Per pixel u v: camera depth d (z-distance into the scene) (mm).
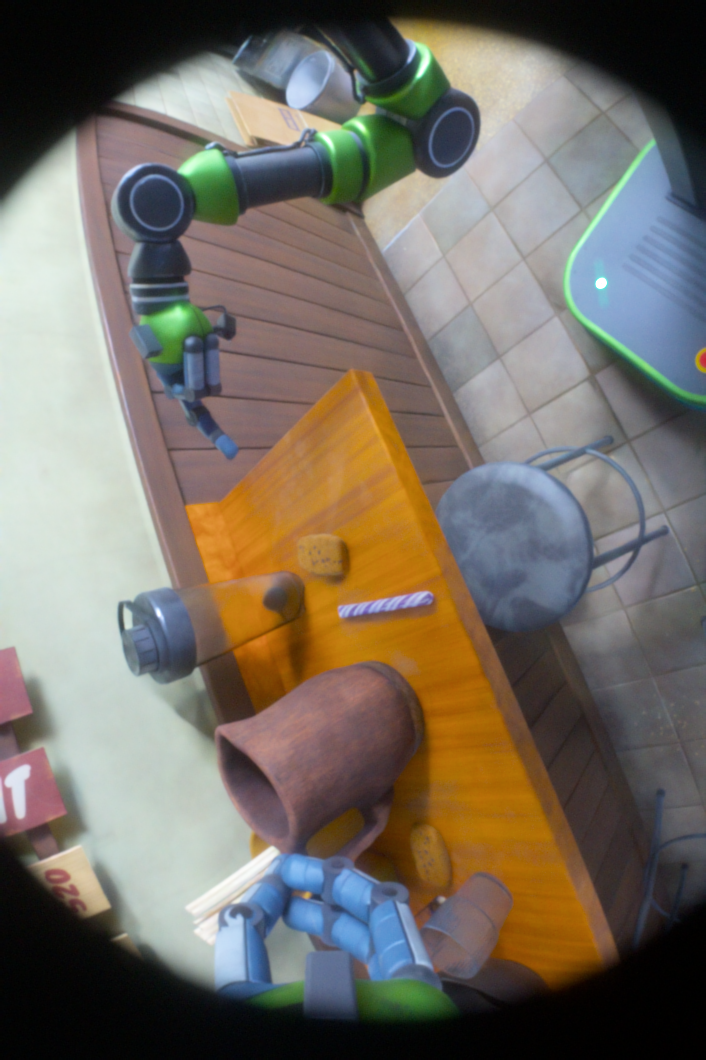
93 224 676
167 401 673
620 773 1165
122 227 376
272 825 362
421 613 426
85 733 430
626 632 1145
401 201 1415
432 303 1398
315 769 336
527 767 377
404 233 1427
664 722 1100
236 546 633
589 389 1129
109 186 757
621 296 827
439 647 417
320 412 481
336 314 1131
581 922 348
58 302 600
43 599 454
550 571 661
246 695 555
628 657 1148
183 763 486
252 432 769
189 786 479
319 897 500
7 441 486
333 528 492
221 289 864
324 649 532
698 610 1023
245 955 139
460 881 439
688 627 1042
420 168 475
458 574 425
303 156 420
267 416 810
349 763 355
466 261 1300
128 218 352
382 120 433
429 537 417
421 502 432
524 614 699
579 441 1165
